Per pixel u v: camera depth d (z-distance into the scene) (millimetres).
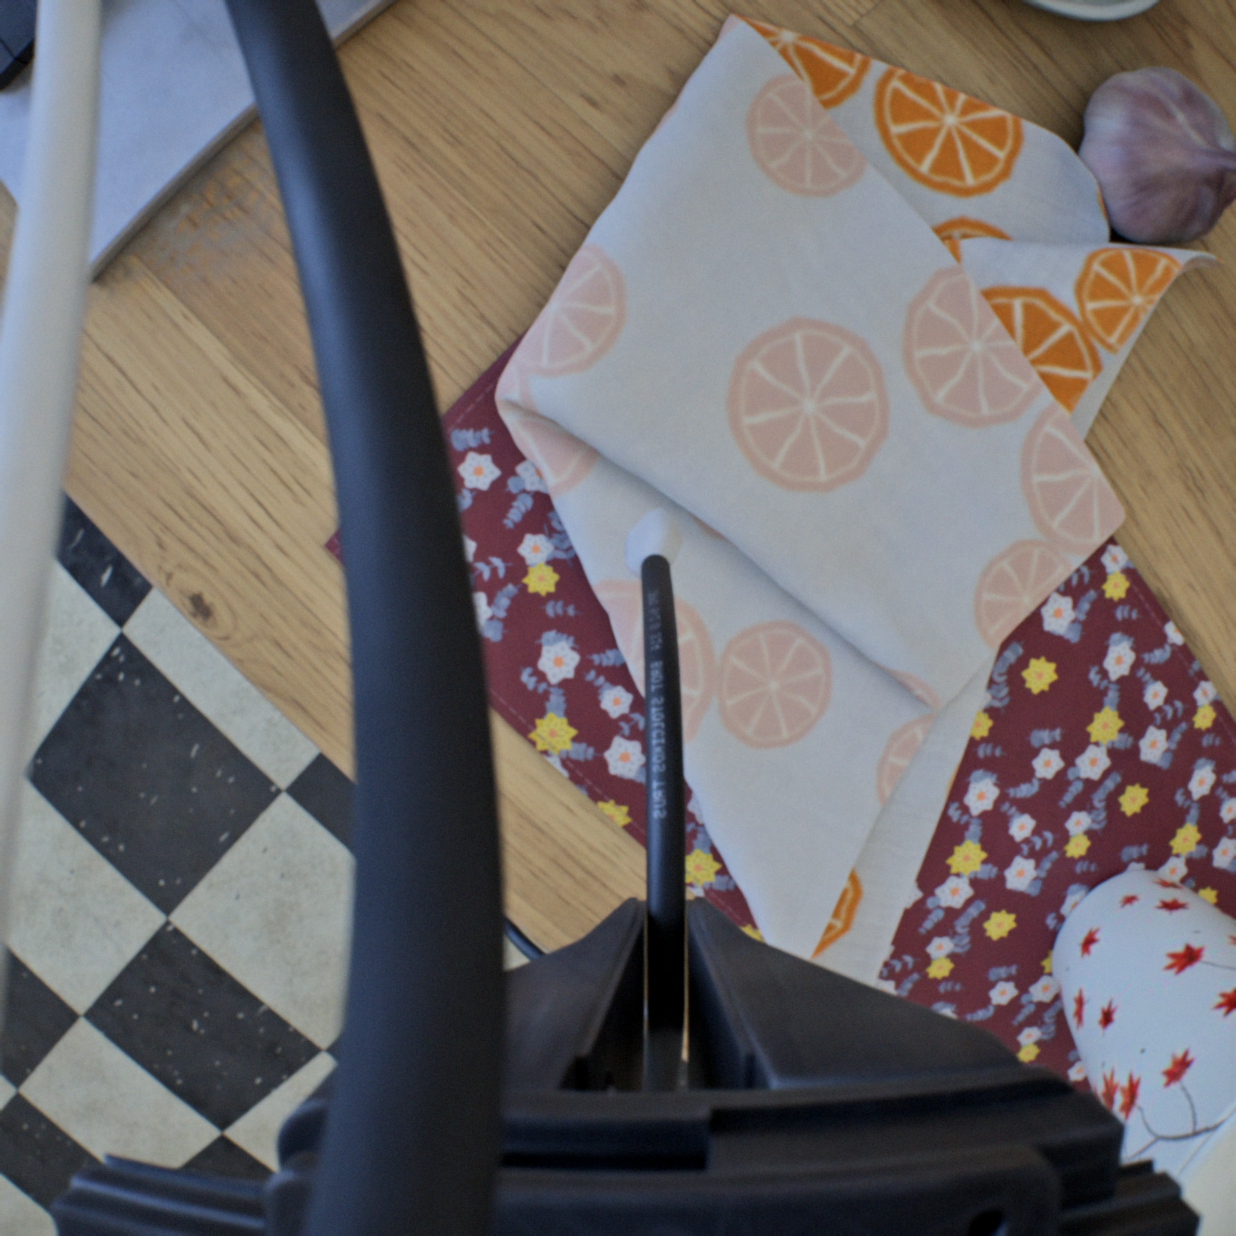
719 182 256
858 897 320
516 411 279
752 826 300
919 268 263
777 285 265
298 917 1342
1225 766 309
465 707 51
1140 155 228
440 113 265
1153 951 265
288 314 280
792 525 276
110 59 248
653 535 199
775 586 293
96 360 283
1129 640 298
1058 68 255
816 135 258
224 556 298
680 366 267
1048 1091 64
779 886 303
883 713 302
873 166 264
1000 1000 333
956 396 276
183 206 270
